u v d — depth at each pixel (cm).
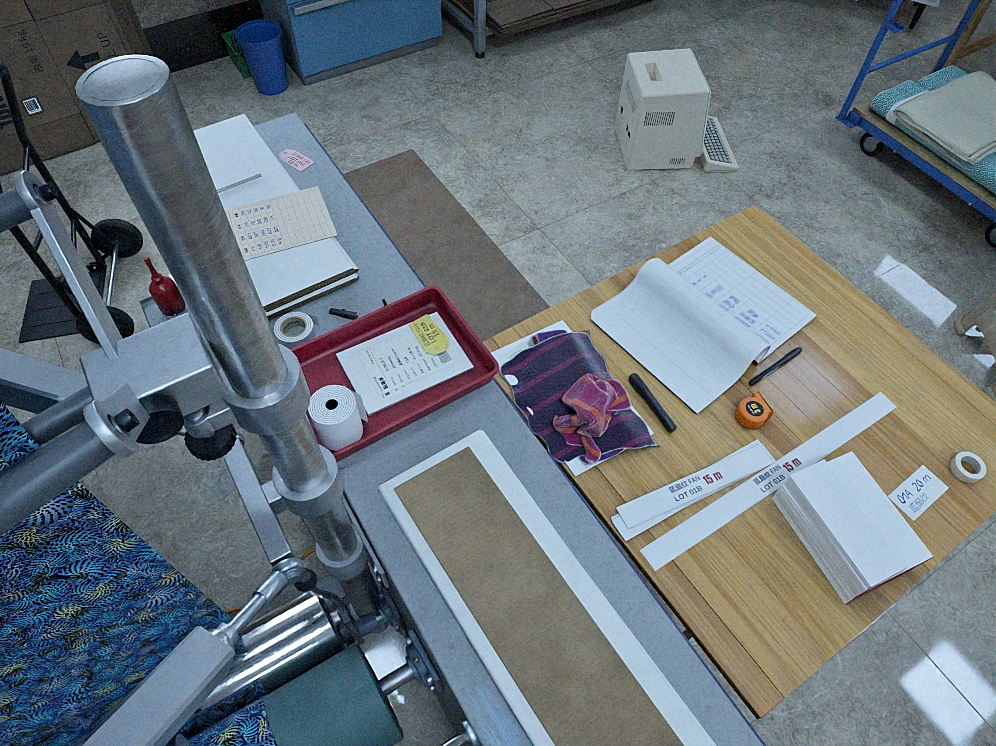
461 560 91.5
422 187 254.8
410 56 306.4
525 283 228.5
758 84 300.7
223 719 92.1
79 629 79.1
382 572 98.3
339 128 275.0
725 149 267.9
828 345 133.2
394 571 93.8
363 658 94.4
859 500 106.3
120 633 85.0
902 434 122.0
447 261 233.4
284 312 118.1
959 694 158.0
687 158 260.8
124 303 220.4
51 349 209.2
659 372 127.9
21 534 61.9
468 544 92.8
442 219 245.2
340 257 121.8
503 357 129.4
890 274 236.0
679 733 80.3
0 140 249.5
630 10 335.0
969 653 163.4
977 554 178.1
